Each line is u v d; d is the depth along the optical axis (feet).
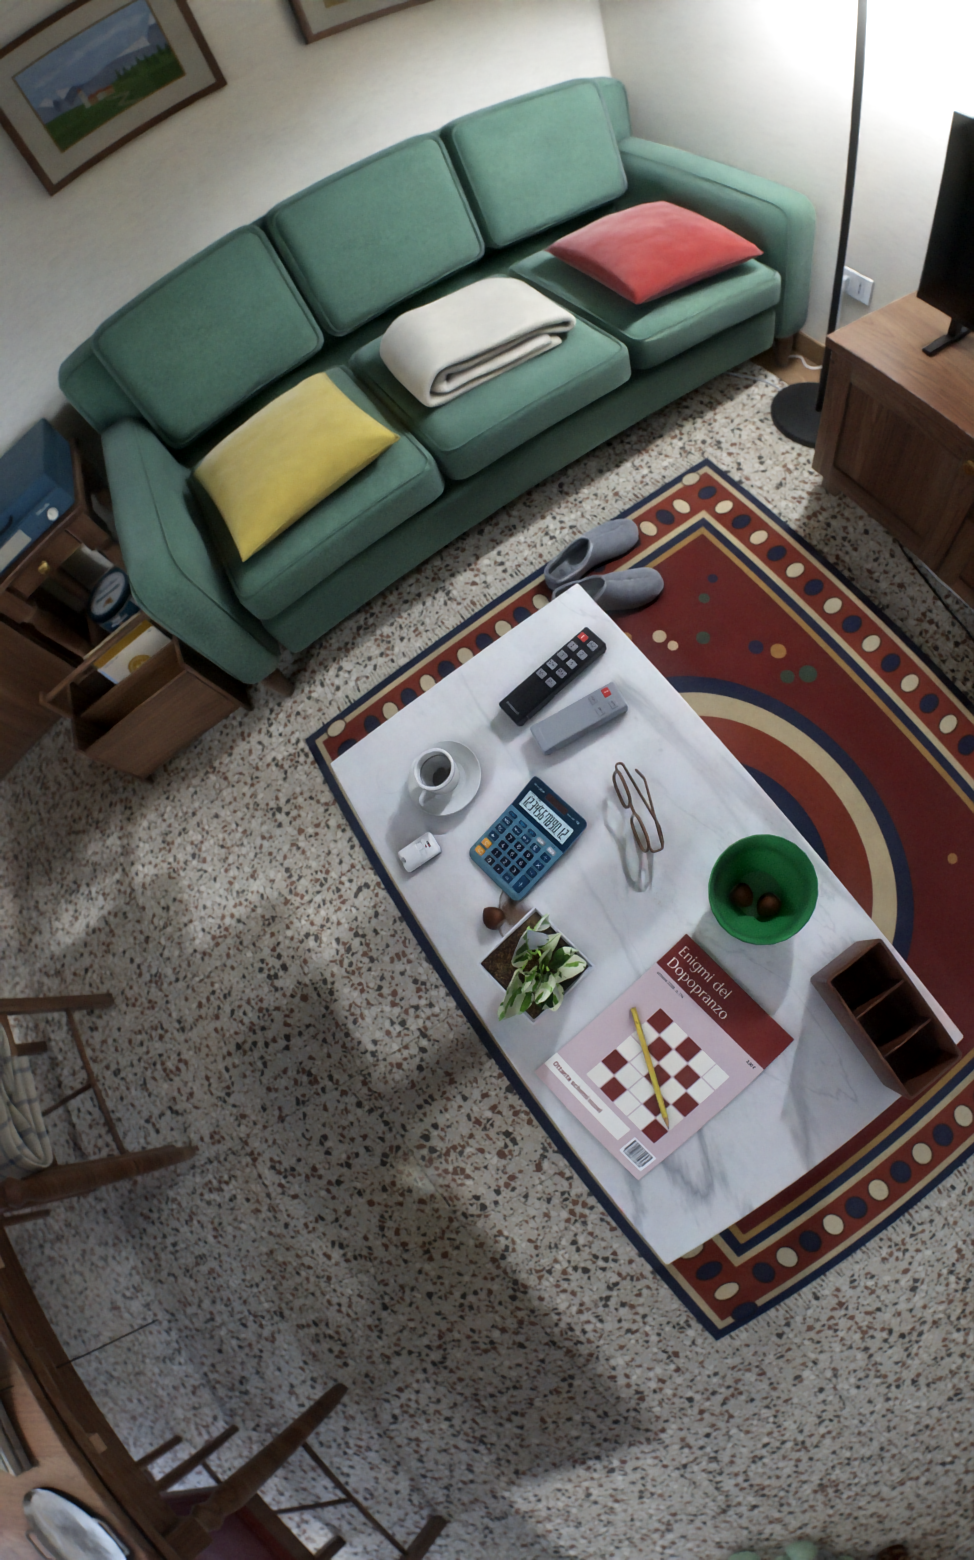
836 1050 2.330
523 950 2.201
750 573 4.899
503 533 5.487
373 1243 3.458
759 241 4.400
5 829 5.407
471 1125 3.736
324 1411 2.586
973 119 2.113
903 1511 1.800
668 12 3.464
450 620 5.231
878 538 4.841
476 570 5.385
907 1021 2.210
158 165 3.303
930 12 2.051
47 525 3.922
